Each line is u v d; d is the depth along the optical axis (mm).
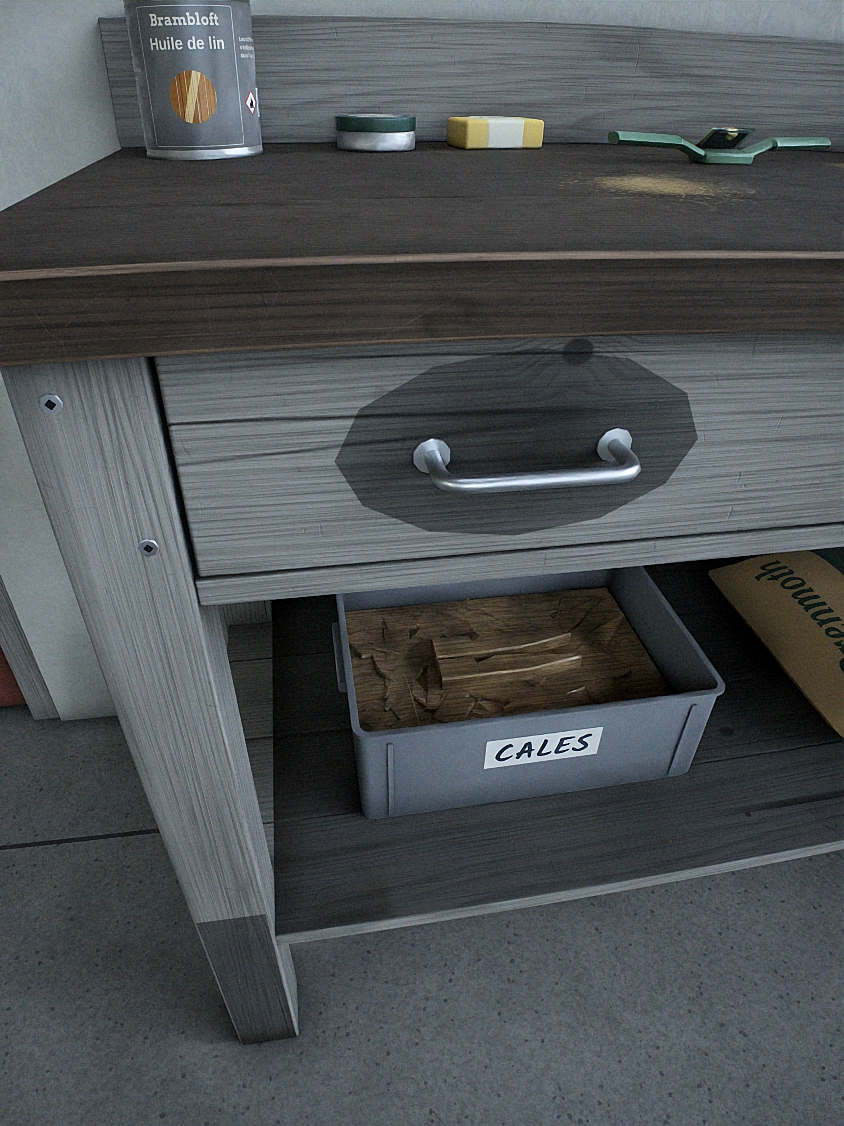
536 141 726
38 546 1019
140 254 304
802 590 960
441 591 996
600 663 891
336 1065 802
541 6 736
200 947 912
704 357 392
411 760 738
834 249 339
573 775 802
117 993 860
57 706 1204
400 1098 775
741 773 847
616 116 795
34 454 357
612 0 742
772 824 788
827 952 907
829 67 795
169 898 966
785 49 777
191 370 350
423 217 380
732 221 394
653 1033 831
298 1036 826
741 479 447
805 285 340
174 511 391
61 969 882
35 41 681
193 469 381
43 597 1071
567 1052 815
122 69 693
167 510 389
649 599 910
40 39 681
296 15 693
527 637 899
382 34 713
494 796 800
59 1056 799
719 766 855
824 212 437
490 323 327
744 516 465
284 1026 802
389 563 442
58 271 284
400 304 315
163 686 464
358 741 719
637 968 895
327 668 989
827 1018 840
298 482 397
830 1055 805
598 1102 771
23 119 719
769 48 774
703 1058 807
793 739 890
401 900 714
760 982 878
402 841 770
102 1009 844
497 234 344
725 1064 801
